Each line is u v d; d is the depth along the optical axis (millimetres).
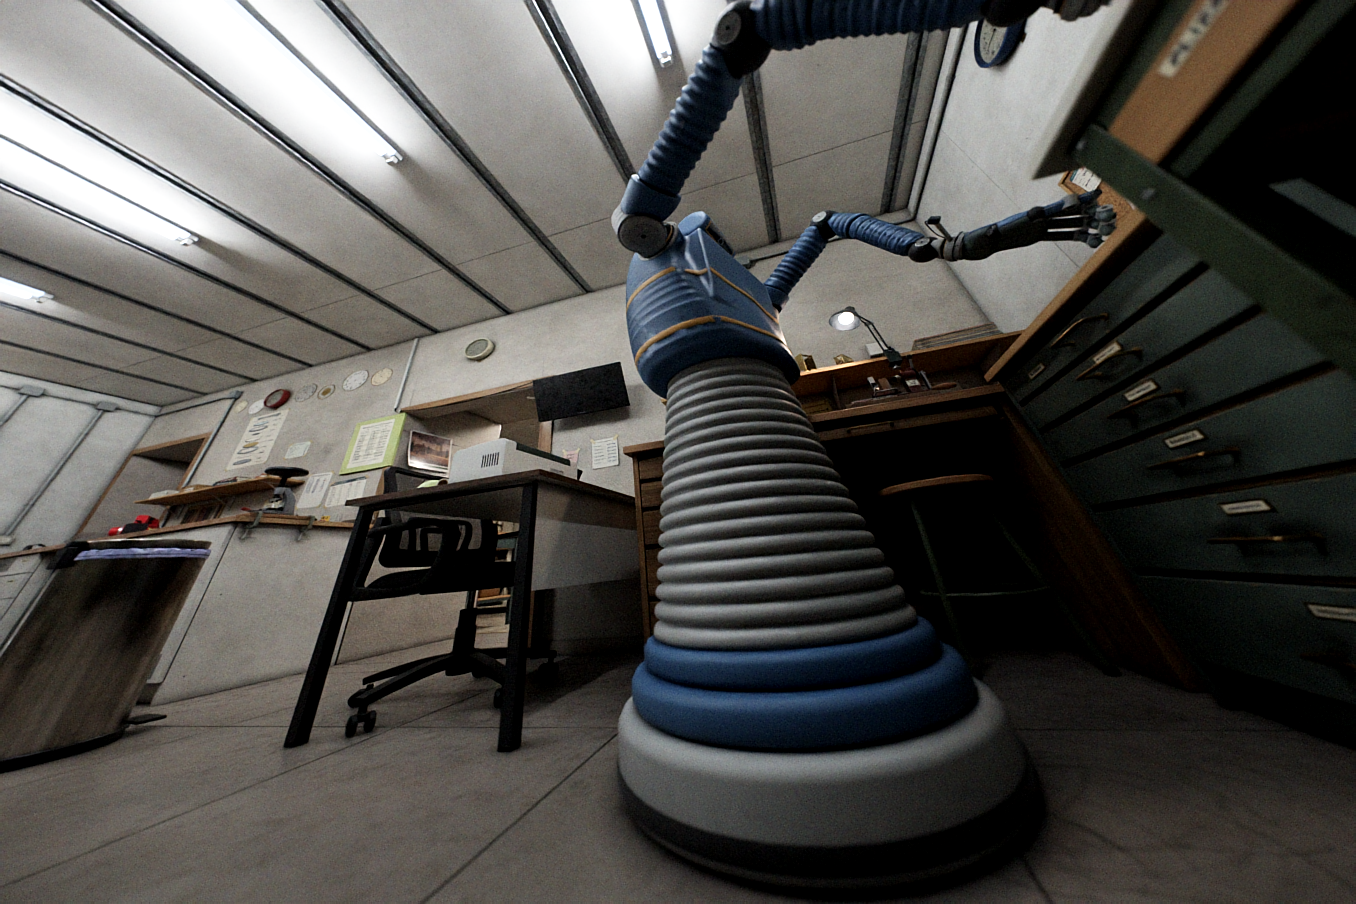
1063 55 1113
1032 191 1366
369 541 1286
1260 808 438
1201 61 289
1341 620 479
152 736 1062
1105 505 832
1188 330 552
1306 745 548
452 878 445
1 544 2844
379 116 1642
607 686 1143
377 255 2315
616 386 2125
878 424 1125
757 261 2459
